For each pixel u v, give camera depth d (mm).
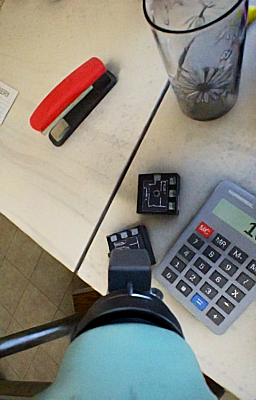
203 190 268
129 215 301
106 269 302
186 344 108
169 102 303
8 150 417
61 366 98
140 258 168
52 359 1328
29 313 1445
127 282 155
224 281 229
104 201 319
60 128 361
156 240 282
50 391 77
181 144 288
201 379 91
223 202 240
